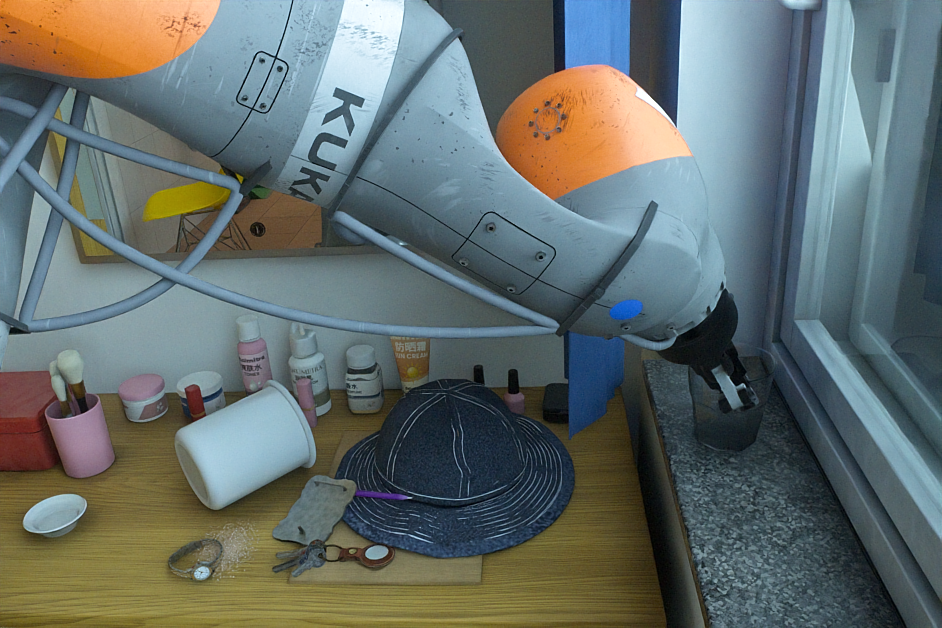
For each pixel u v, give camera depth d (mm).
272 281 1200
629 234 463
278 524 973
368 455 1056
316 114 418
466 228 458
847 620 583
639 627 805
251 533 960
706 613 603
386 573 880
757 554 652
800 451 777
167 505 1018
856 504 665
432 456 929
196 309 1228
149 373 1282
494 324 1207
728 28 807
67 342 1268
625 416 1147
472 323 1208
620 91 500
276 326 1232
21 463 1095
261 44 393
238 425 980
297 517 969
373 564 881
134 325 1247
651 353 1100
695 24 808
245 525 974
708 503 715
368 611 836
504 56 1045
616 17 668
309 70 408
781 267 873
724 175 870
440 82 435
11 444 1083
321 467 1076
